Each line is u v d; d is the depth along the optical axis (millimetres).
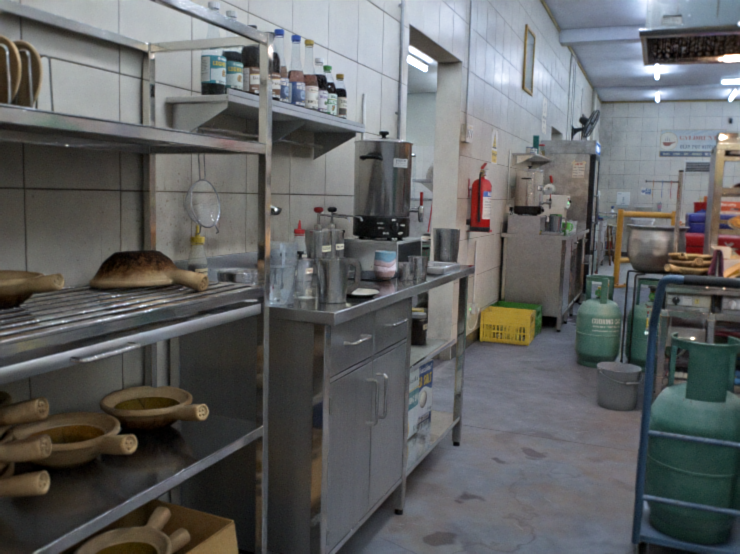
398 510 2545
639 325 4752
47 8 1570
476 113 5196
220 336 1970
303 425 1892
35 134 1528
